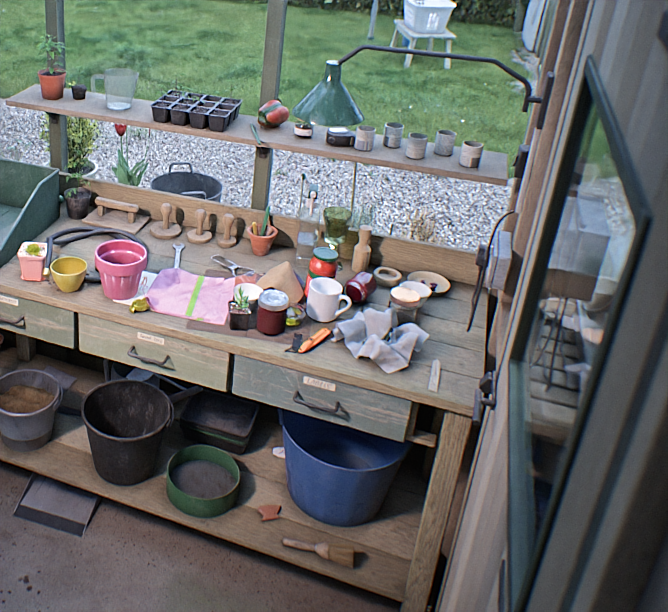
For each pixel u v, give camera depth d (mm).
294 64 7524
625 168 813
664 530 609
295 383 1914
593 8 1295
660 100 751
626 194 787
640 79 852
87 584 2309
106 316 2069
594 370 778
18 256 2170
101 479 2424
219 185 4256
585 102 1230
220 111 2223
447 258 2203
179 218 2515
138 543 2444
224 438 2503
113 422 2551
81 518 2525
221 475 2429
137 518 2533
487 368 1953
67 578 2327
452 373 1844
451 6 7192
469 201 4764
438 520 1919
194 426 2535
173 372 2058
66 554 2404
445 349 1929
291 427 2421
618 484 648
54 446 2552
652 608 613
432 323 2031
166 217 2443
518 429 1256
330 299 1992
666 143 701
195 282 2193
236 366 1967
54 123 2624
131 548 2426
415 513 2317
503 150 5496
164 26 8875
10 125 5898
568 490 817
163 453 2528
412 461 2595
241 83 6896
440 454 1846
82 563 2375
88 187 2614
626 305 730
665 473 591
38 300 2147
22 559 2385
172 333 2001
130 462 2341
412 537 2238
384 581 2105
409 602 2053
